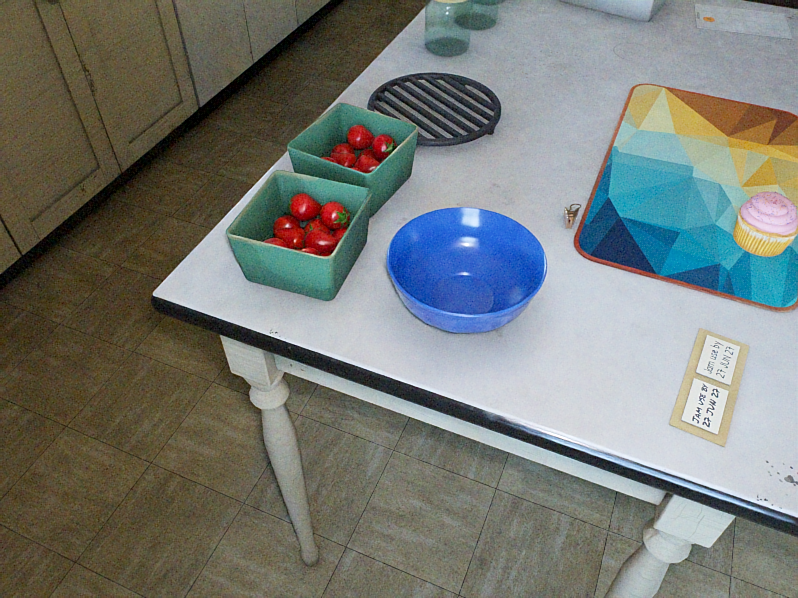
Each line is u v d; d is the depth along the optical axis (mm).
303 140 750
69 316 1663
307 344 619
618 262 693
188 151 2166
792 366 601
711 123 880
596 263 695
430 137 859
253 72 2497
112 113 1807
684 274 680
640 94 932
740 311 648
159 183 2046
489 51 1026
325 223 681
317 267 615
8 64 1484
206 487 1341
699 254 701
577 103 919
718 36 1065
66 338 1613
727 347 613
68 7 1578
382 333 628
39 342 1604
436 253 678
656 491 646
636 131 866
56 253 1825
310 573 1222
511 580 1214
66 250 1833
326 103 2375
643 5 1084
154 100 1957
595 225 734
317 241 661
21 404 1479
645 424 559
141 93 1899
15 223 1616
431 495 1330
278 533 1275
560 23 1096
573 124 882
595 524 1288
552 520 1294
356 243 671
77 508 1309
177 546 1257
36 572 1221
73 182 1760
